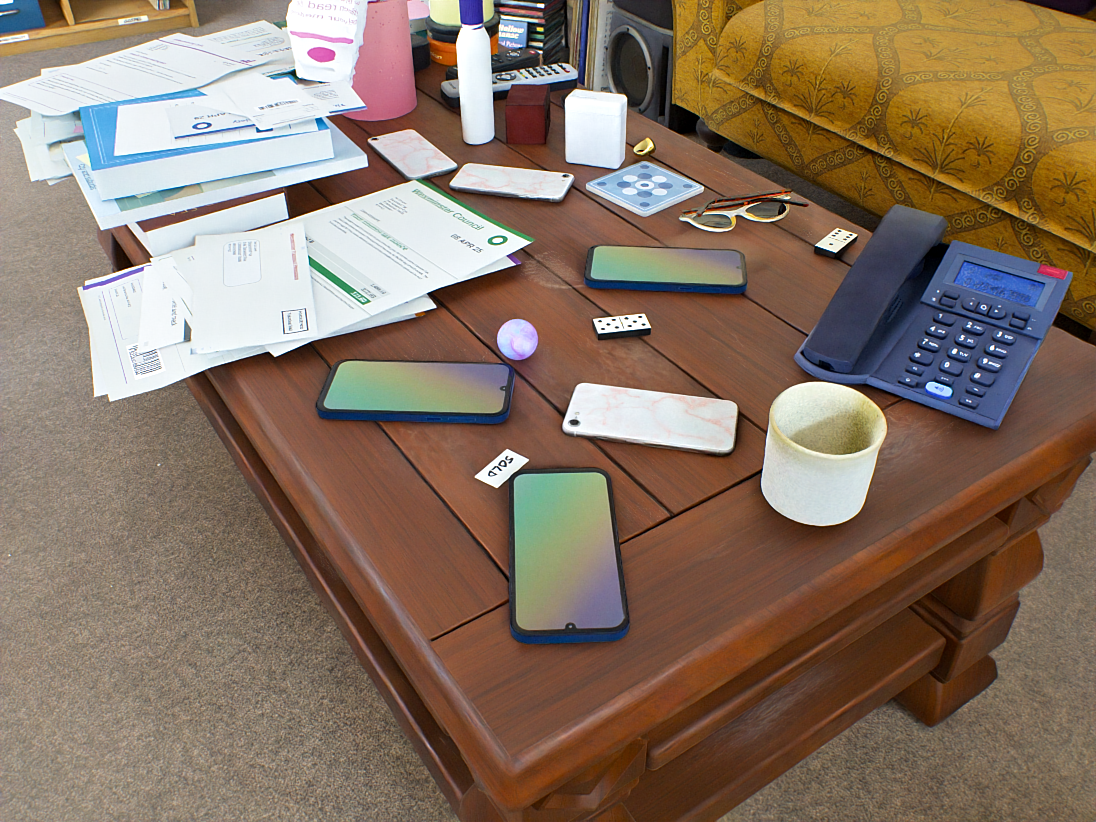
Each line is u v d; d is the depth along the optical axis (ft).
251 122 3.533
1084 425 2.614
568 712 1.917
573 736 1.891
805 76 5.659
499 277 3.228
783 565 2.216
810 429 2.386
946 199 5.097
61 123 4.066
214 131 3.470
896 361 2.720
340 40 3.909
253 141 3.425
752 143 6.251
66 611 4.025
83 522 4.433
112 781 3.420
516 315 3.046
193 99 3.740
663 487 2.423
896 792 3.365
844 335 2.705
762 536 2.289
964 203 5.012
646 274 3.172
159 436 4.911
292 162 3.521
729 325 2.994
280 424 2.630
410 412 2.613
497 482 2.438
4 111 8.368
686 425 2.571
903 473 2.457
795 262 3.291
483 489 2.423
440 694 2.010
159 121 3.571
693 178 3.811
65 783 3.416
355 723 3.598
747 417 2.643
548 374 2.799
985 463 2.484
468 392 2.681
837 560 2.227
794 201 3.524
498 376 2.739
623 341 2.928
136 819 3.309
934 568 2.743
